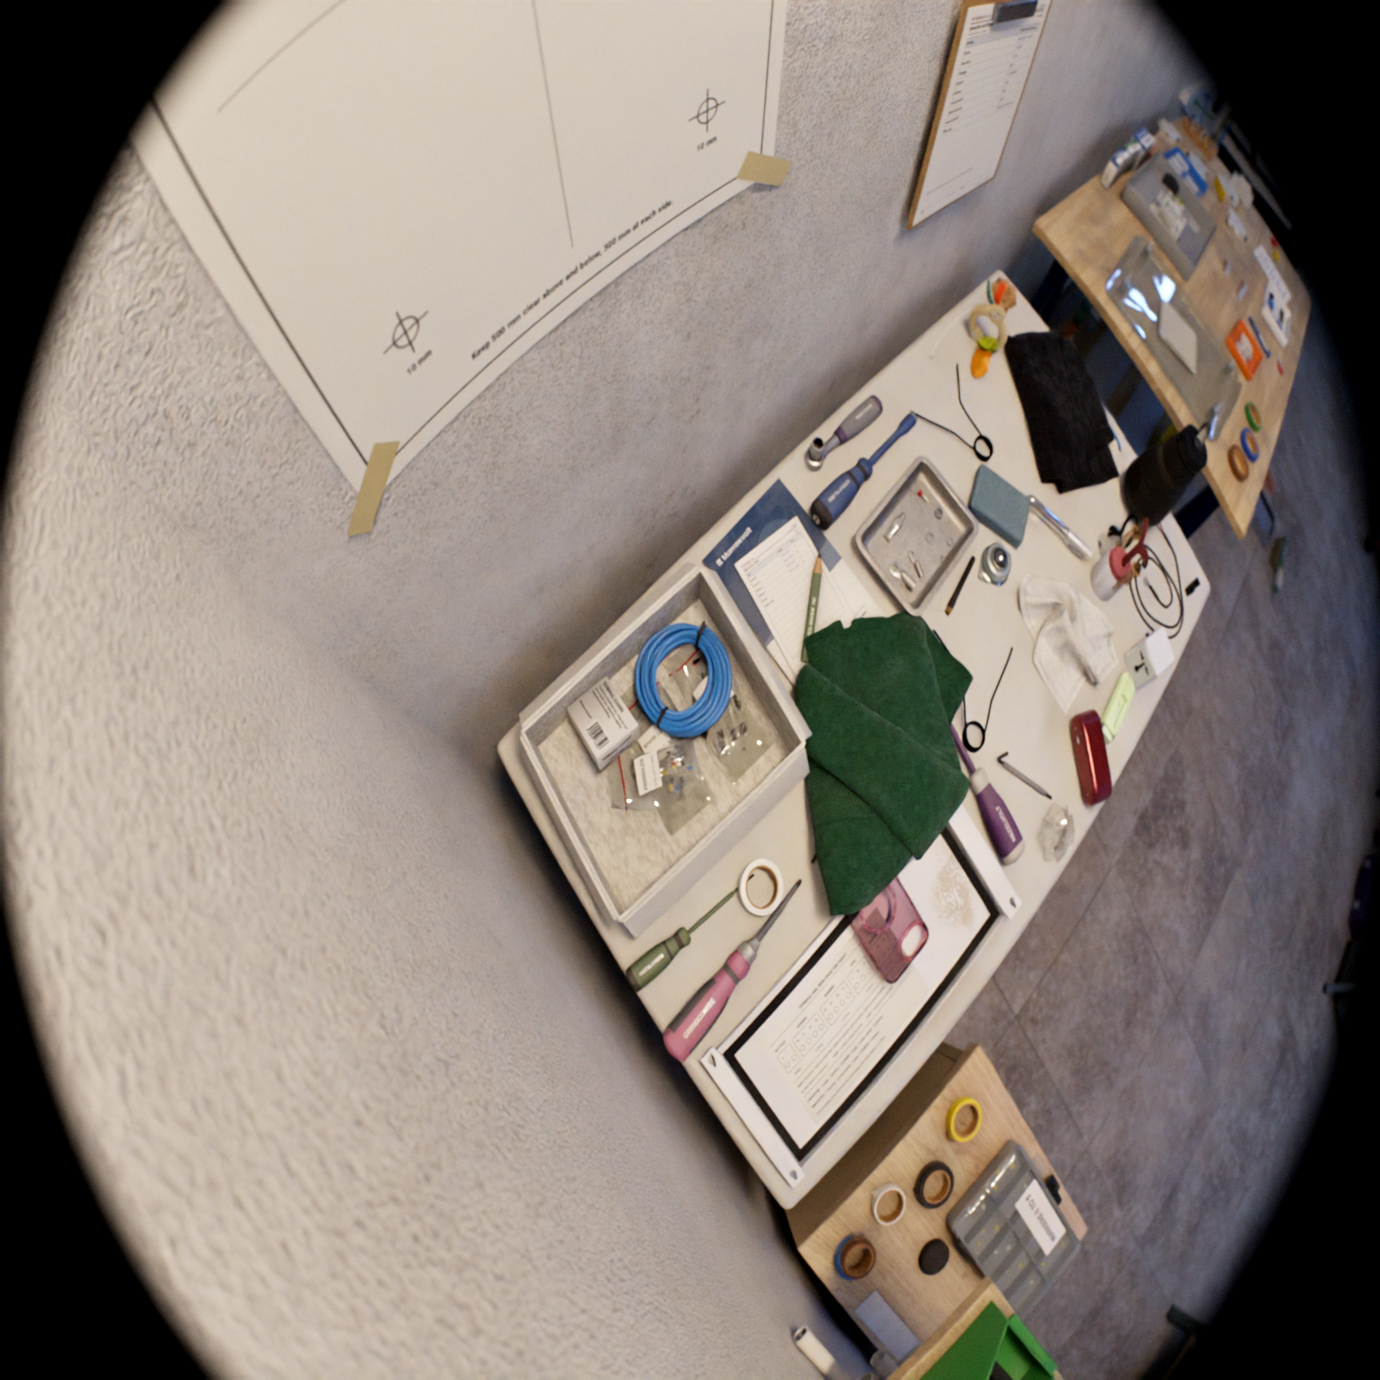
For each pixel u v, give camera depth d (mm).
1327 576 1709
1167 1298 1221
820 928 799
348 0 184
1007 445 929
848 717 795
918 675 820
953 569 888
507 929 626
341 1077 228
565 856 817
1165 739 1586
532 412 536
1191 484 1757
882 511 884
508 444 541
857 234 699
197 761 235
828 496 871
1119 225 982
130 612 216
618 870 810
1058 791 827
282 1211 145
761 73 410
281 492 372
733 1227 681
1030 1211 708
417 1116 268
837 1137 746
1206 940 1464
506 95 296
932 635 861
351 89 224
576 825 806
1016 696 853
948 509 900
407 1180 226
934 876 807
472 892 584
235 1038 173
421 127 273
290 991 226
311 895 290
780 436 981
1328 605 1683
